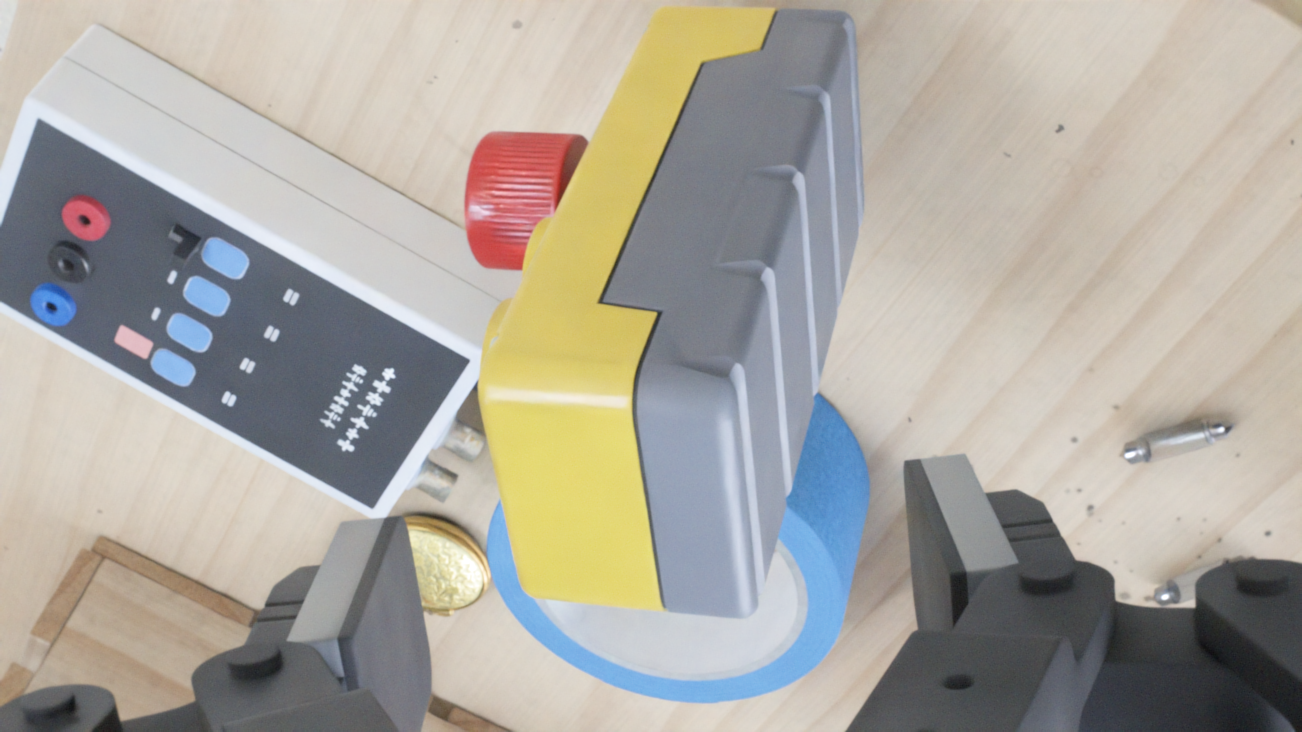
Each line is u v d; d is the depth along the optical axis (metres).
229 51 0.502
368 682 0.178
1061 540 0.187
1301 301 0.477
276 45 0.498
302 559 0.634
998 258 0.491
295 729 0.142
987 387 0.519
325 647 0.174
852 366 0.525
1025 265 0.490
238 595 0.656
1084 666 0.151
